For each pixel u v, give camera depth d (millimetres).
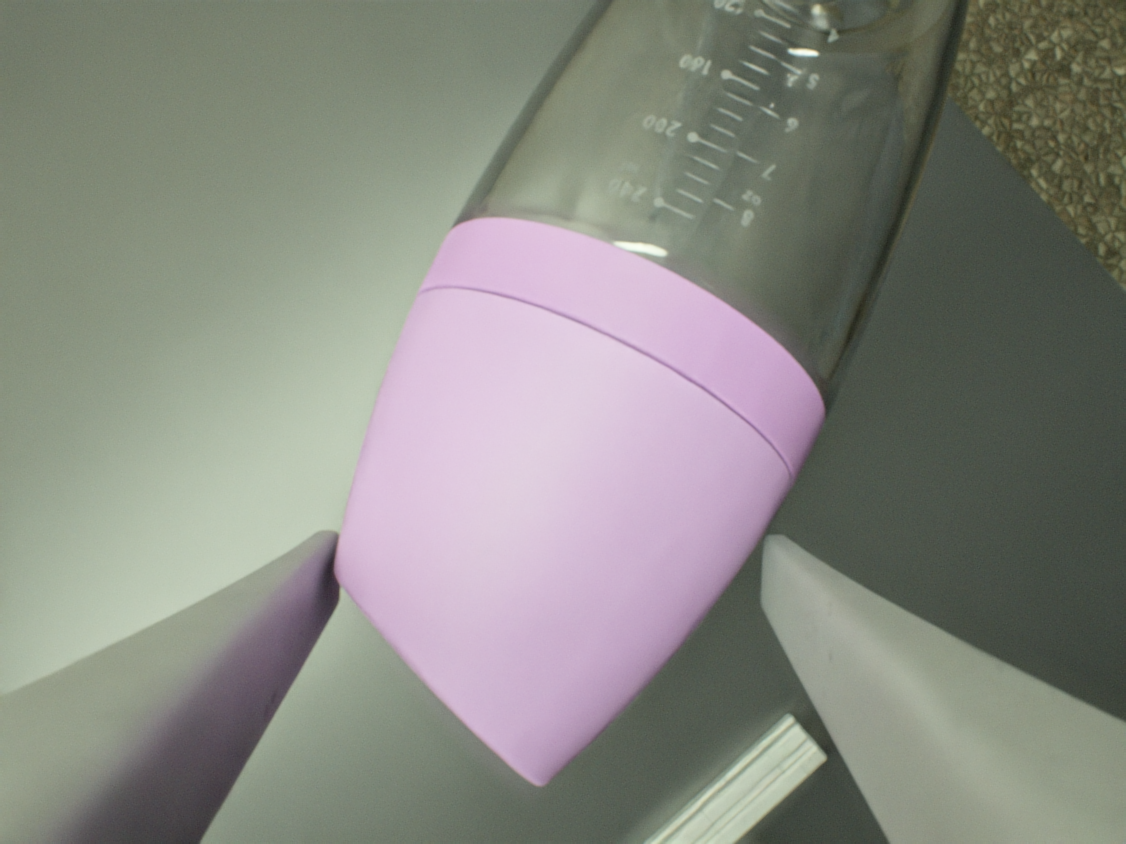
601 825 449
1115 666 453
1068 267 458
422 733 450
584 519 129
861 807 450
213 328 454
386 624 133
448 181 457
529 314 133
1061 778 76
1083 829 70
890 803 98
